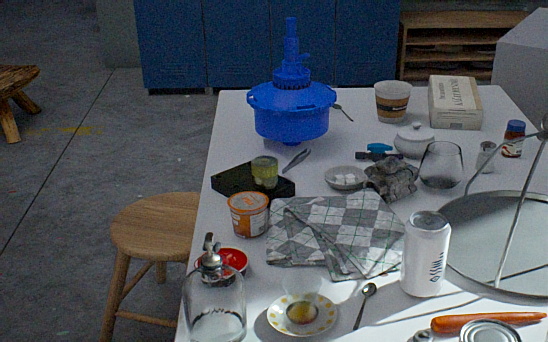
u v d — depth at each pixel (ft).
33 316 6.074
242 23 10.509
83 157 8.976
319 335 3.143
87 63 12.393
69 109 10.432
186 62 10.728
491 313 3.228
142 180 8.449
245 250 3.609
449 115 5.259
